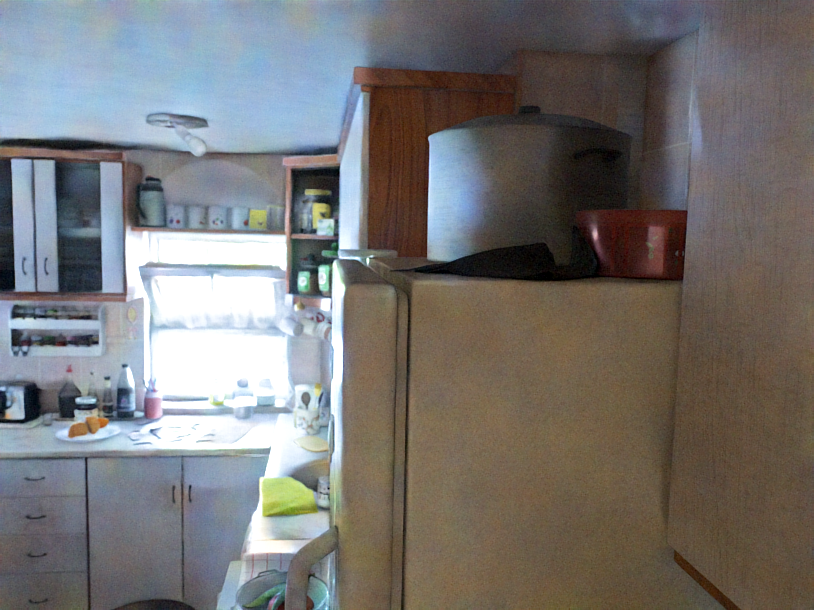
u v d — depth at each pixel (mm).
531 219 1009
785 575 544
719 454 636
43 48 1567
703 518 661
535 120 1012
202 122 2477
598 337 730
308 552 758
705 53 667
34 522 3057
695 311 680
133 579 3133
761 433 576
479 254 831
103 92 2060
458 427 722
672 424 749
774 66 565
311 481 2933
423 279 708
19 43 1529
